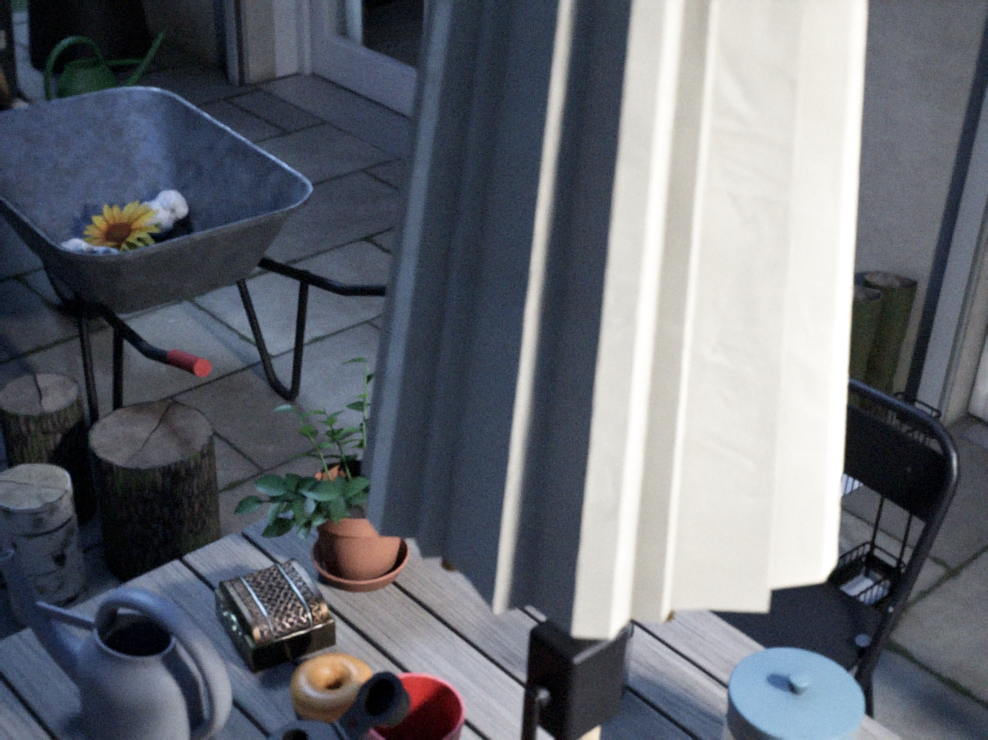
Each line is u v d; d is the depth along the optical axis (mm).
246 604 1757
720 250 940
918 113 3255
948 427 3495
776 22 877
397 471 1094
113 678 1492
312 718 1578
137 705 1489
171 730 1509
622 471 976
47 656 1673
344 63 5271
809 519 1067
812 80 914
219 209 3473
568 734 1291
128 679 1487
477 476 1045
